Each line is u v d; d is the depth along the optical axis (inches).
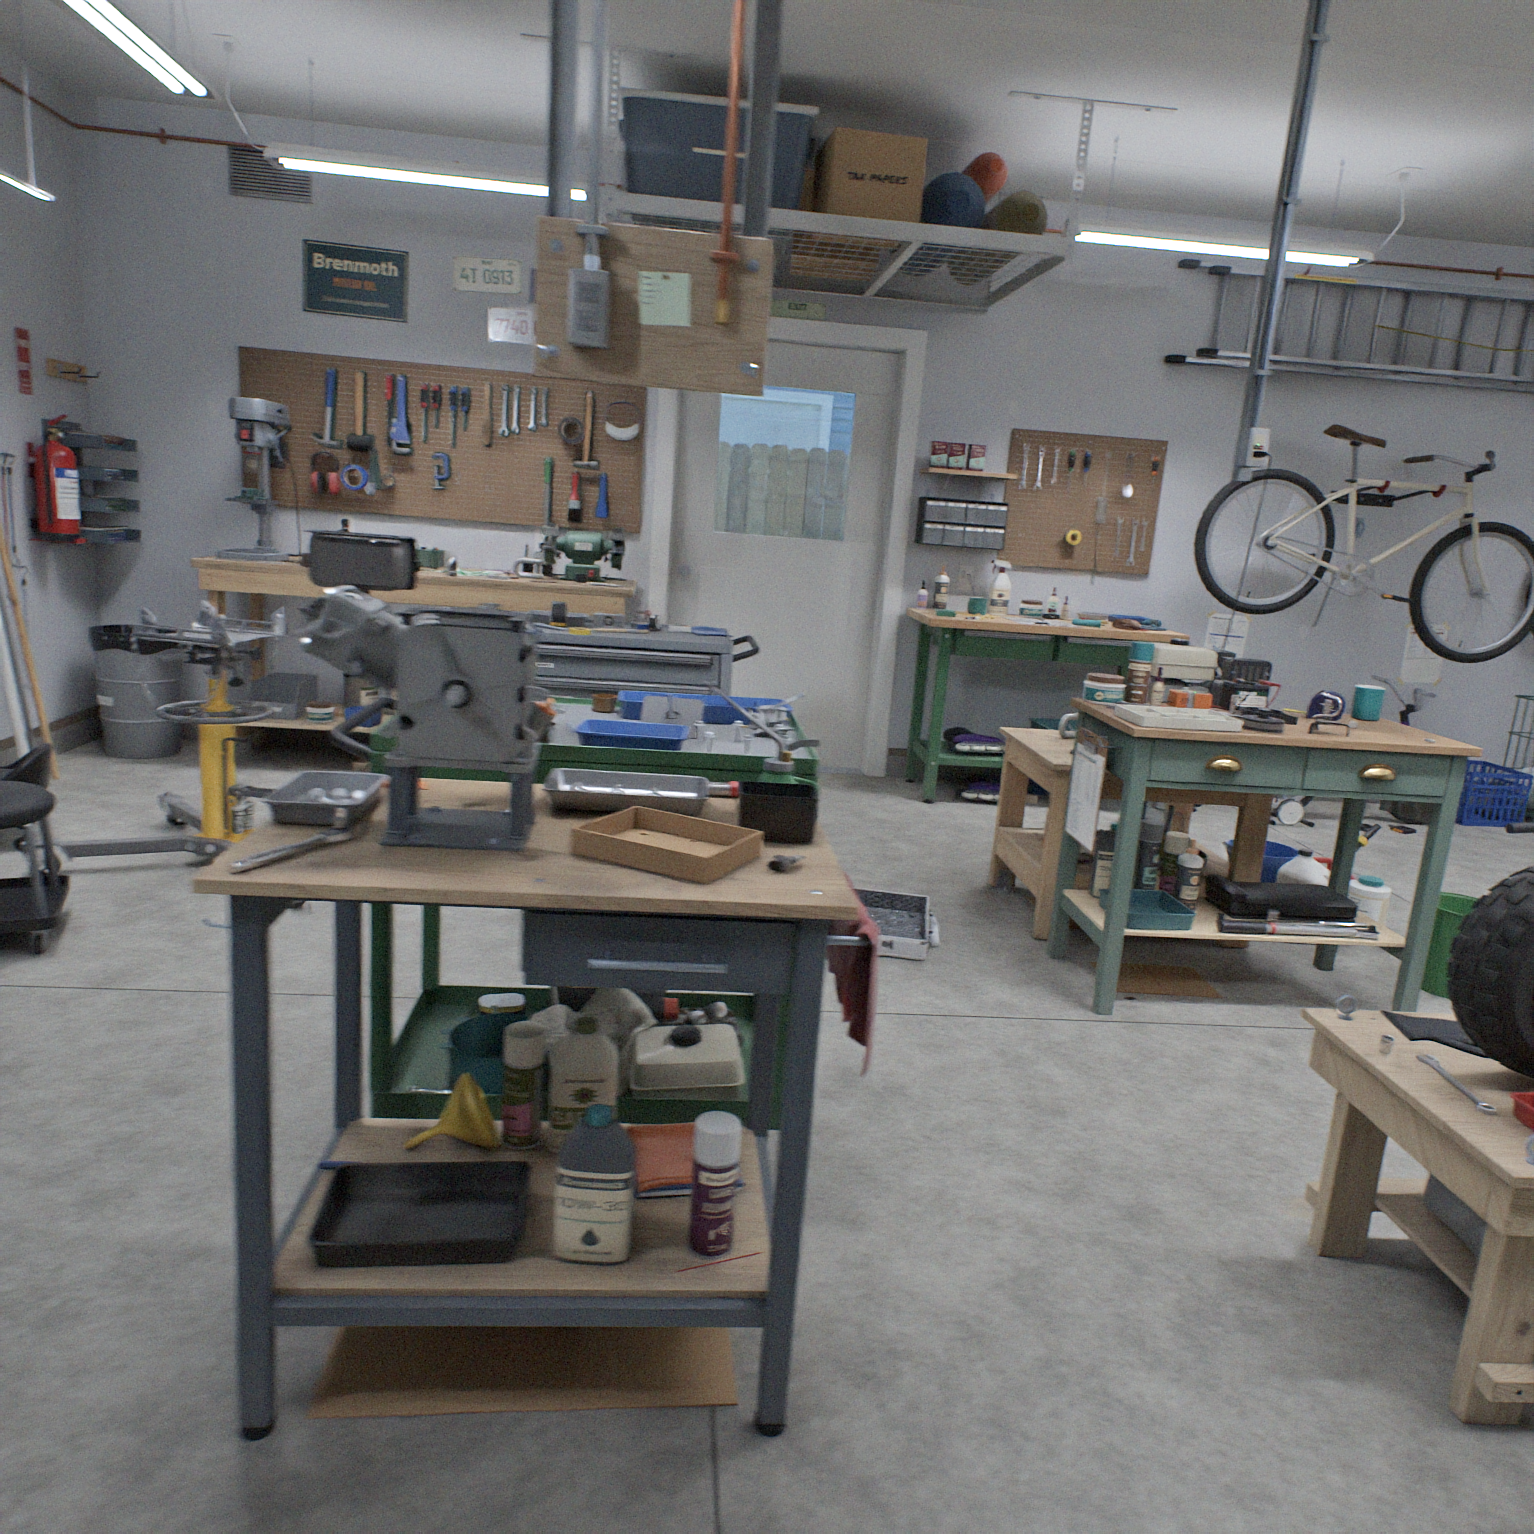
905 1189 89.45
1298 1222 89.30
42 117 186.18
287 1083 98.14
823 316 211.72
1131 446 220.74
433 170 170.40
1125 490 220.19
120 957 120.53
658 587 219.41
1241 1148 99.49
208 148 197.63
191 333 203.61
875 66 154.69
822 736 232.91
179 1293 72.55
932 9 136.29
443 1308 61.53
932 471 211.80
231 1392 65.14
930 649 227.04
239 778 193.36
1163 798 143.04
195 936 127.27
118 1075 97.51
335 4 148.80
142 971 117.61
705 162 161.60
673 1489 60.89
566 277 70.03
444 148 200.60
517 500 213.36
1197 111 162.42
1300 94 125.21
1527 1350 69.23
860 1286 77.85
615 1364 68.99
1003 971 134.76
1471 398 225.28
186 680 216.38
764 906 56.73
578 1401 66.00
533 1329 71.35
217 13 155.11
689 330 71.27
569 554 201.97
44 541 192.53
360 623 59.61
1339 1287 81.88
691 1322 63.00
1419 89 149.76
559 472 212.91
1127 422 220.67
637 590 219.74
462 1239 63.55
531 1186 71.85
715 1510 59.81
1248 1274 82.47
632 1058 87.02
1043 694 230.99
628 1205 64.50
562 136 69.64
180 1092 95.56
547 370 71.08
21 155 180.84
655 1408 66.15
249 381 205.16
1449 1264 77.56
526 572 213.28
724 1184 65.36
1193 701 128.46
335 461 207.01
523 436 211.01
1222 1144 99.90
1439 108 155.58
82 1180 83.11
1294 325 219.38
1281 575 229.78
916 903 151.61
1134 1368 72.29
